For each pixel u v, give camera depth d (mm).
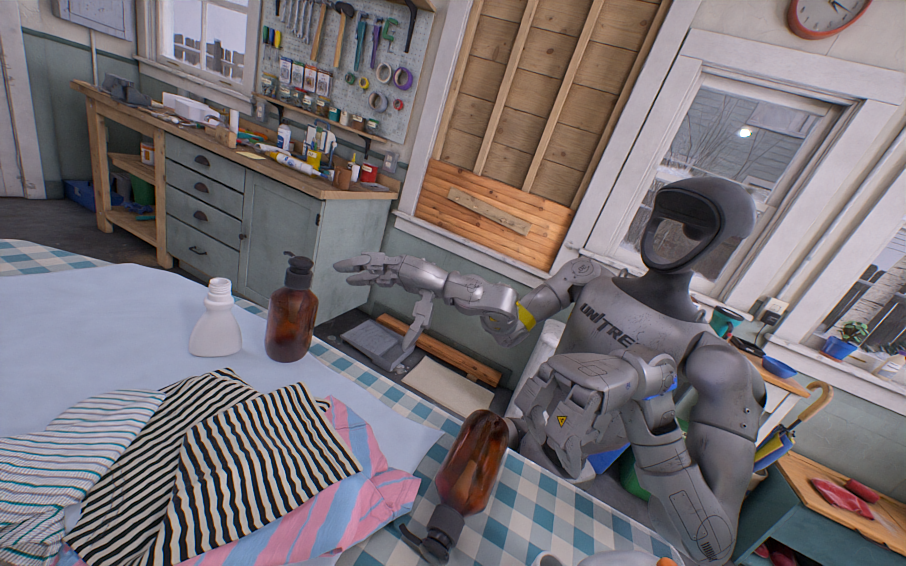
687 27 1341
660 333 463
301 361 489
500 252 1876
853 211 1314
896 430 1434
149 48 2452
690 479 355
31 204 2210
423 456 409
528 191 1771
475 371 1991
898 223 1302
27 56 2026
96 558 235
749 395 381
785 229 1387
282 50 2034
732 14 1299
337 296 1918
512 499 397
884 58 1187
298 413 382
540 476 441
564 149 1684
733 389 388
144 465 302
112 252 2021
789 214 1370
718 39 1316
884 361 1423
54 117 2267
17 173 2181
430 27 1690
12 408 312
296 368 471
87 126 2425
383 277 530
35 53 2048
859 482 1410
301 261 430
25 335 384
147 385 377
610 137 1547
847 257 1339
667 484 355
